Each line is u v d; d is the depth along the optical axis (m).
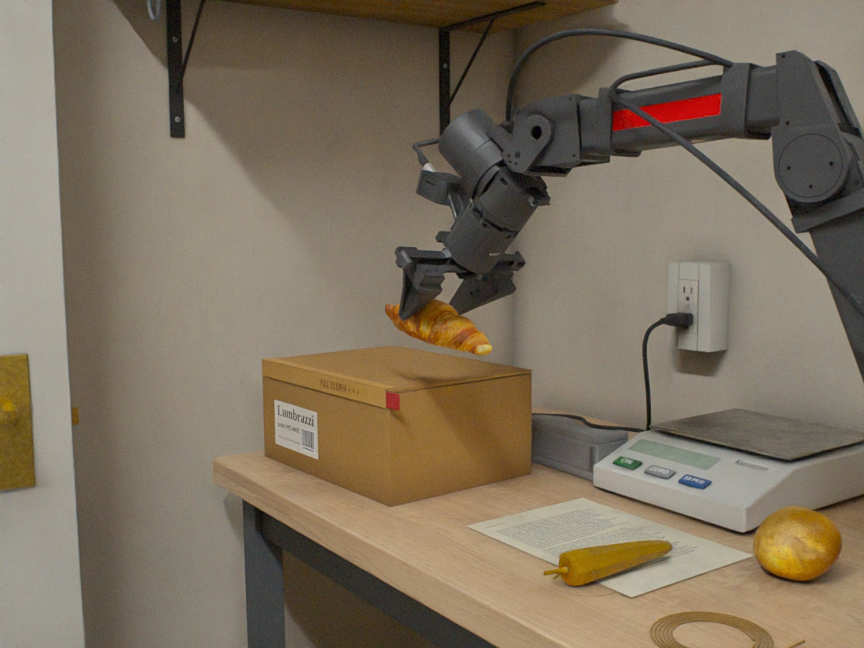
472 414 1.146
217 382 1.391
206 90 1.341
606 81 1.472
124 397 1.314
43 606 1.085
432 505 1.089
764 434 1.119
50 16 1.027
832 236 0.735
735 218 1.295
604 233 1.500
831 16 1.155
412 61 1.531
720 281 1.298
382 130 1.511
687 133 0.800
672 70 0.794
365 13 1.436
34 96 1.028
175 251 1.337
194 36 1.249
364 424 1.111
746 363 1.298
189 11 1.316
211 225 1.363
